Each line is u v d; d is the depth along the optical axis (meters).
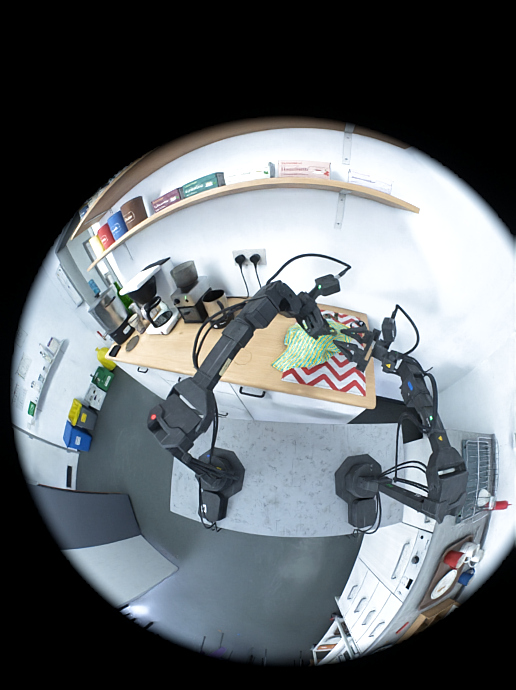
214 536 0.967
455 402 0.886
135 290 0.419
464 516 0.291
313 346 0.564
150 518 0.952
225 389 0.714
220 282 0.703
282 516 0.501
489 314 0.338
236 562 0.862
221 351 0.271
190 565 0.782
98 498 0.588
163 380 0.818
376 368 1.091
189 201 0.193
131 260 0.480
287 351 0.603
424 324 0.632
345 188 0.159
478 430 0.589
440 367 0.847
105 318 0.488
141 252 0.457
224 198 0.297
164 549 0.816
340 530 0.466
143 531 0.862
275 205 0.336
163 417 0.231
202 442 0.617
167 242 0.448
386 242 0.372
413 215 0.220
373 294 0.609
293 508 0.514
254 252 0.532
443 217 0.152
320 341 0.558
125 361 0.634
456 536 0.269
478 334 0.477
